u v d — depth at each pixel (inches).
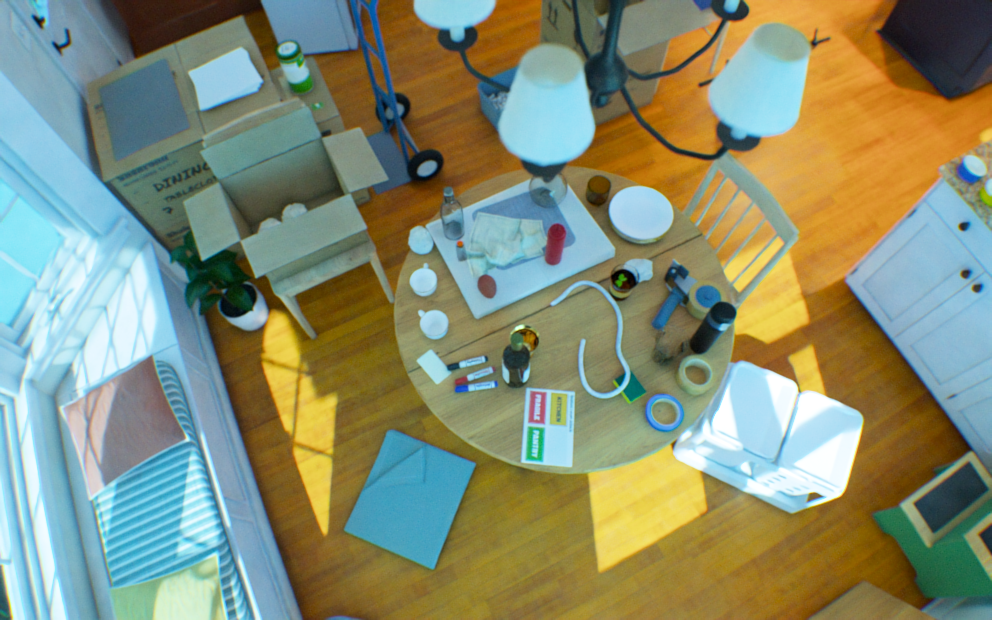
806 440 77.67
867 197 113.12
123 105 86.46
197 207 81.43
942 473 80.84
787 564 85.30
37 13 82.36
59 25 91.86
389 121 123.25
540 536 88.80
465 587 86.08
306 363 102.42
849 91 125.57
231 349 104.11
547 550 87.90
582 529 89.00
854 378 97.32
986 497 78.66
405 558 88.14
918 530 77.58
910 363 97.73
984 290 75.18
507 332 71.04
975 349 80.57
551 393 67.49
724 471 88.98
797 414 78.52
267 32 140.30
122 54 128.88
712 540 87.43
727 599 83.70
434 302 73.17
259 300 101.35
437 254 76.16
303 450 95.83
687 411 66.04
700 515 89.10
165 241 99.08
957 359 84.46
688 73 128.83
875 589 79.28
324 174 91.89
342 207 79.79
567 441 65.09
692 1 98.83
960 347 83.10
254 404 99.53
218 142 82.12
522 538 88.78
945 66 121.69
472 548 88.43
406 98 120.52
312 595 86.21
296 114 80.26
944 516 77.97
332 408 98.74
